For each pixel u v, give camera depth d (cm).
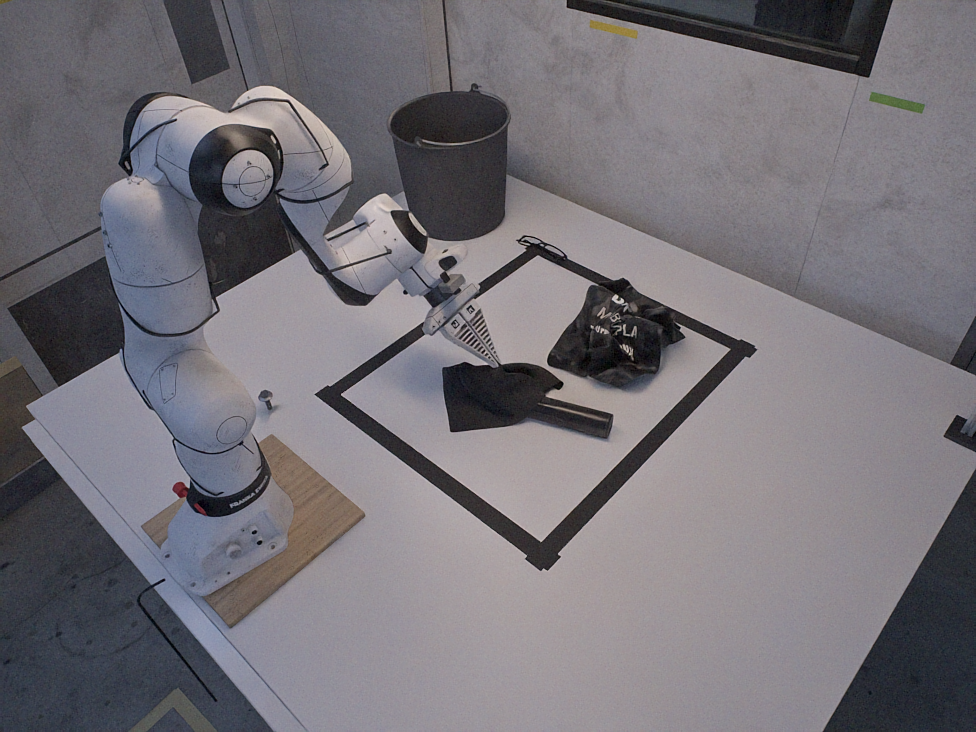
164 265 87.4
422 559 122.2
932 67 133.8
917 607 194.8
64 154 215.2
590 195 204.9
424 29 197.6
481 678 107.8
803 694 103.9
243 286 177.3
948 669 183.0
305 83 245.6
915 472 129.8
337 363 156.7
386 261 120.3
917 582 199.9
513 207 196.2
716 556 120.0
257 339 163.4
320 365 156.5
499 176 179.5
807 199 164.2
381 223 120.3
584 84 185.0
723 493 128.6
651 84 172.9
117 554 218.3
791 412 141.0
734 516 125.2
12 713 186.2
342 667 109.9
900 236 155.4
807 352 152.3
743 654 108.4
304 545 123.6
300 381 153.4
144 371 100.2
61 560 217.7
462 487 132.2
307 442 141.5
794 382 146.5
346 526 125.9
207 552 116.0
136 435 144.8
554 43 183.7
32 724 184.0
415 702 105.7
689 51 162.2
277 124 91.5
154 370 99.7
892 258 159.3
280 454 137.9
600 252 180.1
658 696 104.7
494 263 179.0
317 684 108.3
